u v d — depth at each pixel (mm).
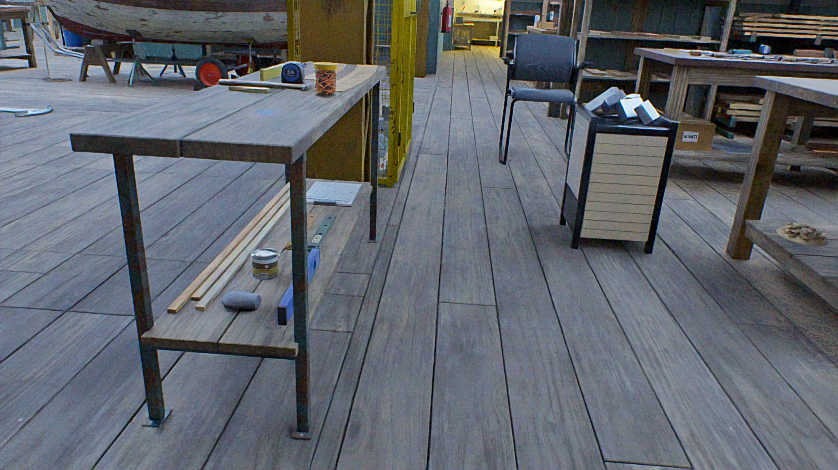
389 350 1937
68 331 1955
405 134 4085
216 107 1502
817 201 3794
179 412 1604
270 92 1779
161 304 2152
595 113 2914
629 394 1773
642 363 1934
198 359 1840
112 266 2428
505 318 2173
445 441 1545
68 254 2518
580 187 2738
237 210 3130
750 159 2707
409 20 3821
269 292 1688
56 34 12826
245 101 1607
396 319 2129
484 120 5960
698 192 3862
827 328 2215
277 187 3541
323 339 1981
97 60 7057
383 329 2059
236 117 1391
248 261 1879
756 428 1652
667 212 3436
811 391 1830
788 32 5332
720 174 4335
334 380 1770
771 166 2648
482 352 1952
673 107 3743
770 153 2628
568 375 1851
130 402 1632
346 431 1563
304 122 1372
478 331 2077
